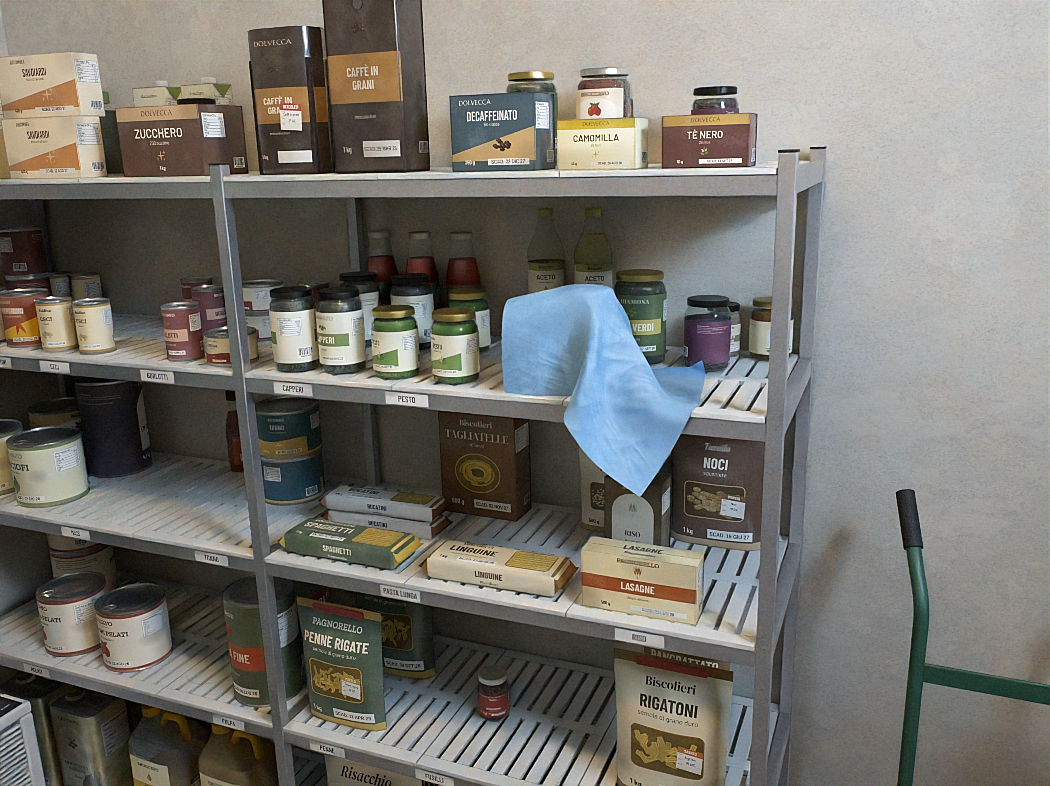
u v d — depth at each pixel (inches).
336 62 60.26
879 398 67.39
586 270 69.56
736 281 69.31
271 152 64.16
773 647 57.72
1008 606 67.55
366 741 72.90
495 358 69.53
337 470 88.90
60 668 84.54
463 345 61.17
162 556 101.61
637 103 68.84
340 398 64.27
